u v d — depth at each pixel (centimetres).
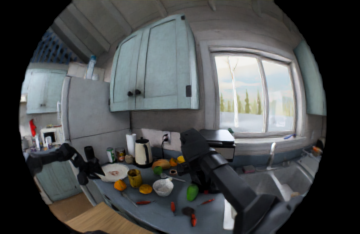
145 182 51.2
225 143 36.6
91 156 48.6
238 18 45.1
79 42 90.2
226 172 13.6
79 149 46.6
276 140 44.6
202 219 23.0
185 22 41.6
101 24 76.6
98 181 41.0
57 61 105.5
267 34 34.5
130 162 72.3
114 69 67.9
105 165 59.5
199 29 66.0
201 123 74.1
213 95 67.4
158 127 90.0
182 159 63.7
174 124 83.4
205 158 17.2
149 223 21.4
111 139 78.0
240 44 52.0
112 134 79.4
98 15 54.7
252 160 55.3
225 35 57.3
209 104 69.1
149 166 70.3
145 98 54.6
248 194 8.1
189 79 43.7
